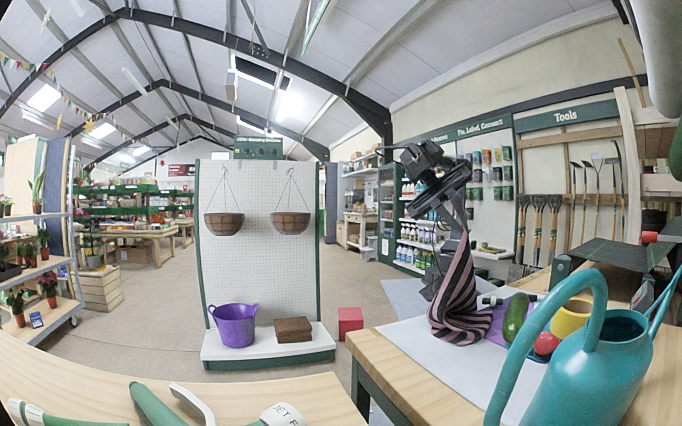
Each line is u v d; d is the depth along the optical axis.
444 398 0.228
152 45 4.318
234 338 1.340
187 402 0.162
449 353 0.325
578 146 1.632
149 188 3.444
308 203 1.827
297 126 7.935
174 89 6.464
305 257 1.829
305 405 0.207
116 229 2.990
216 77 5.798
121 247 3.279
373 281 3.444
